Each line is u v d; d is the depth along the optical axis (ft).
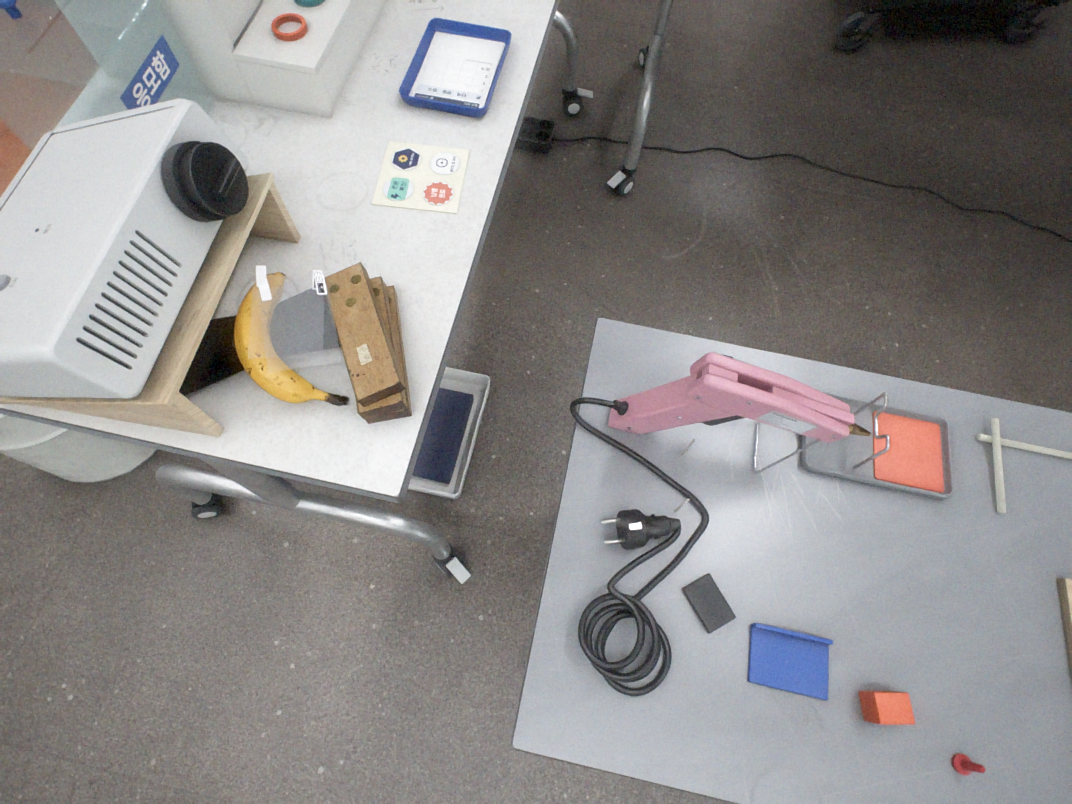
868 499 1.924
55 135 2.015
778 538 1.864
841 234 5.463
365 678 3.851
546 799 3.614
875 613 1.781
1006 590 1.821
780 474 1.949
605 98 6.084
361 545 4.191
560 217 5.438
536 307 5.038
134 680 3.803
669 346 2.131
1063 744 1.655
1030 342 5.054
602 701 1.662
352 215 2.407
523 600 4.077
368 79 2.727
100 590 4.016
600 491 1.907
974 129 6.073
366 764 3.658
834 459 1.966
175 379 1.738
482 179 2.506
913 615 1.782
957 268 5.347
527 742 1.616
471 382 4.691
